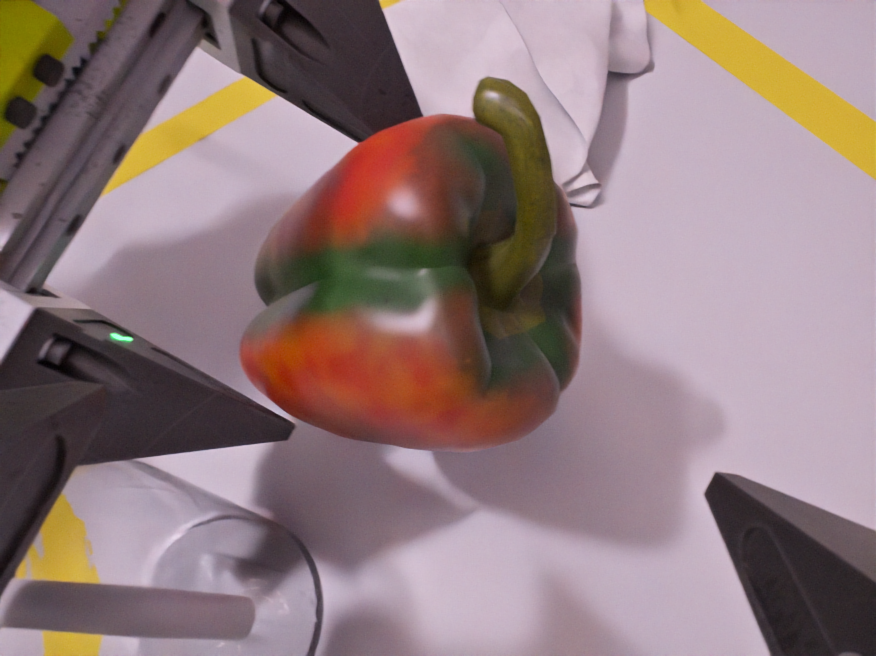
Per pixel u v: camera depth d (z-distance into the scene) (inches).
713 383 10.42
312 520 10.25
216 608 3.63
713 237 11.56
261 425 6.40
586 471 10.06
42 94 5.15
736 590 9.09
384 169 4.99
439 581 9.63
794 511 3.55
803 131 12.31
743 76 13.06
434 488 10.23
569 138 11.73
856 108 12.38
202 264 12.68
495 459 10.31
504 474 10.19
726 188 11.97
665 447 10.07
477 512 9.99
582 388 10.65
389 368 4.82
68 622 3.34
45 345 5.31
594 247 11.77
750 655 8.73
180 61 6.11
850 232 11.28
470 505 10.05
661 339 10.85
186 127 14.35
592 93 11.55
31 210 5.58
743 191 11.90
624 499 9.81
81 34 5.19
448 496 10.15
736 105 12.77
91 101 5.58
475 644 9.20
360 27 6.11
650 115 12.93
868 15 13.37
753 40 13.44
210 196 13.41
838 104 12.48
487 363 4.89
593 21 12.02
